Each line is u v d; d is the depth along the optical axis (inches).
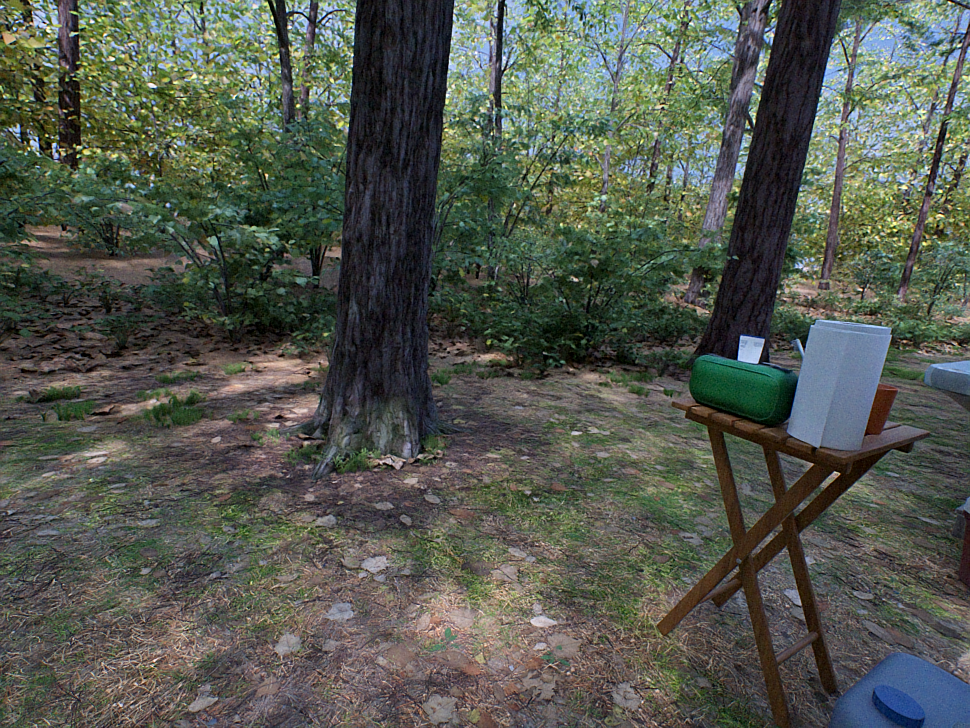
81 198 133.76
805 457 36.79
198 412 104.10
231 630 46.21
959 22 1333.43
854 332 32.92
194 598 49.95
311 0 986.52
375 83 76.18
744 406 39.52
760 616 42.02
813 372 35.14
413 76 77.01
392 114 77.33
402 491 76.20
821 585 61.49
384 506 71.11
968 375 28.47
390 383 87.07
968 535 64.09
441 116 84.89
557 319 187.14
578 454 98.45
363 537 63.05
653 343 272.32
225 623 47.02
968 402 29.28
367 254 81.75
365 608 50.51
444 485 79.32
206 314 167.55
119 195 150.77
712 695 43.52
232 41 886.28
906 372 238.36
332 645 45.33
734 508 43.62
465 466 87.69
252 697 39.66
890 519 81.62
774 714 41.38
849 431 34.07
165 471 76.46
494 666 44.51
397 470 83.59
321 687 40.94
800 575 47.04
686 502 80.98
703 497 83.35
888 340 32.79
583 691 42.74
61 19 721.76
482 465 88.66
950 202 1536.11
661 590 57.41
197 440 89.30
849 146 1718.50
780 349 298.12
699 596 46.32
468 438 101.90
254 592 51.46
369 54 76.08
